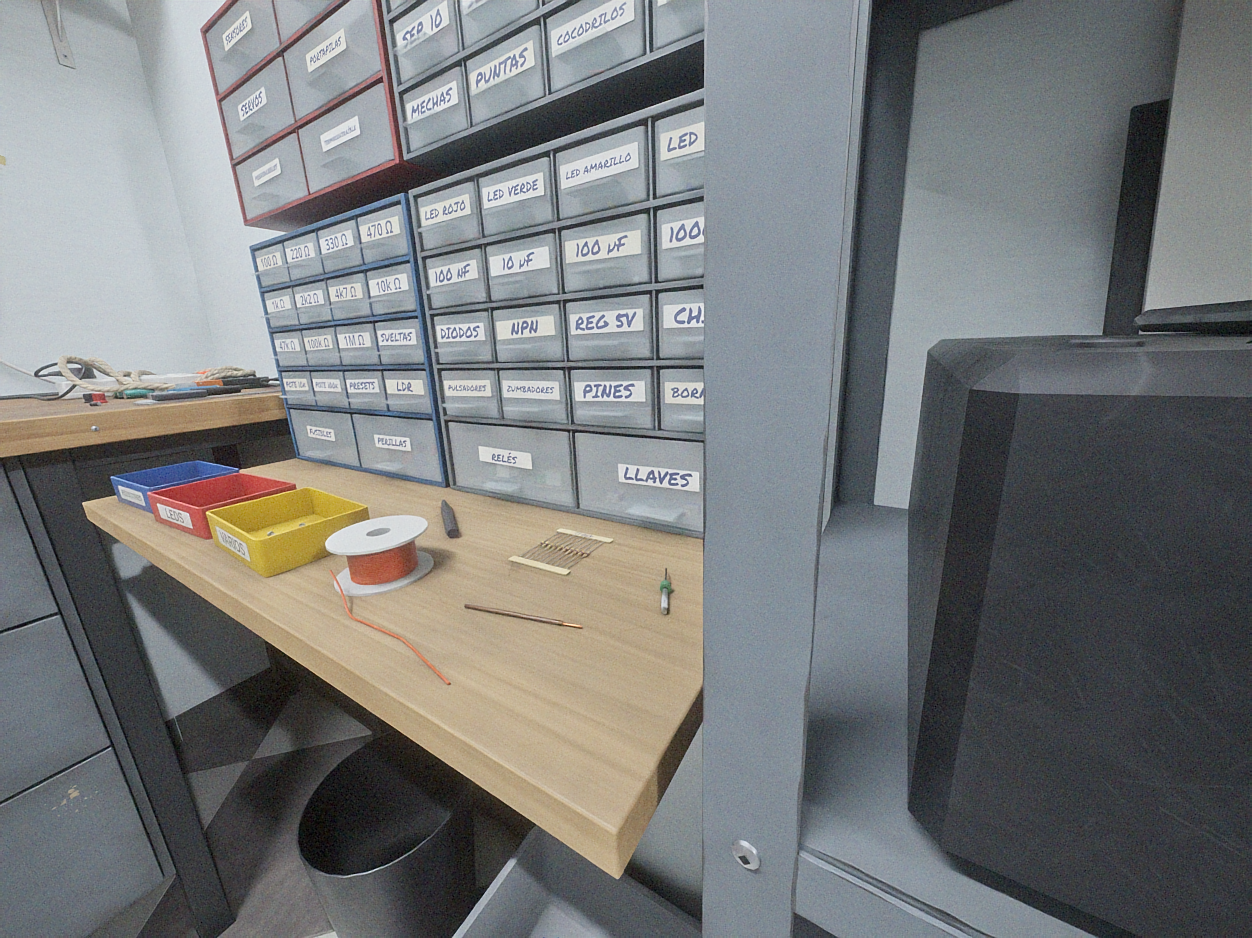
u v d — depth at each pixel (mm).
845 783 161
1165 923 105
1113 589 96
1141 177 272
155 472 556
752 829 149
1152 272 265
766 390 114
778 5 95
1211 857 98
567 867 742
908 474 408
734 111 104
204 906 750
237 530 342
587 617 266
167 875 705
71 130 929
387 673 226
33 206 898
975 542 109
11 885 565
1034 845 115
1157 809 101
